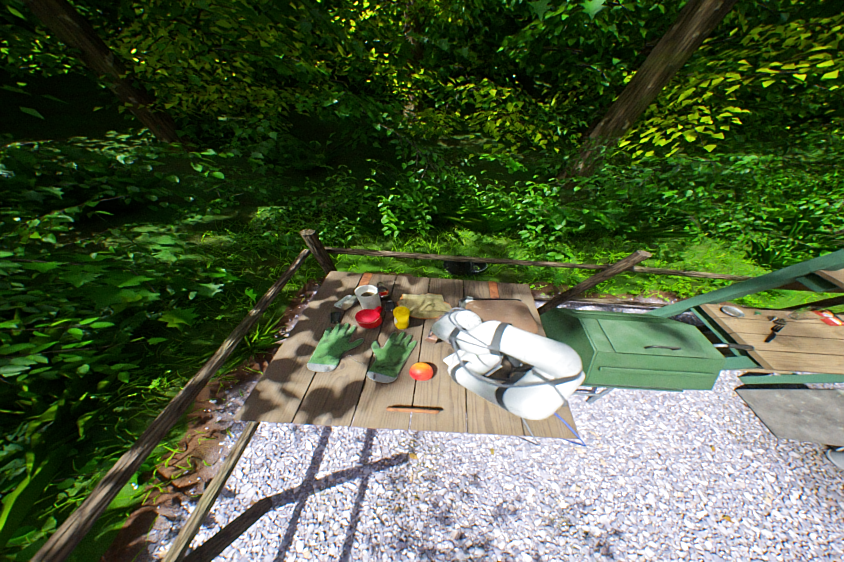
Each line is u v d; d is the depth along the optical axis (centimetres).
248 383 134.7
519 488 107.2
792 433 124.7
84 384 113.5
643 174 152.5
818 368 86.9
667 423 132.7
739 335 96.6
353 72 242.9
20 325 110.1
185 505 96.9
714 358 77.9
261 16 210.9
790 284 95.7
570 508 104.1
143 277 117.9
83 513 43.3
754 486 113.1
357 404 76.9
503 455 116.7
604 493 107.9
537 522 99.4
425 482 107.0
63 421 107.6
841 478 118.3
